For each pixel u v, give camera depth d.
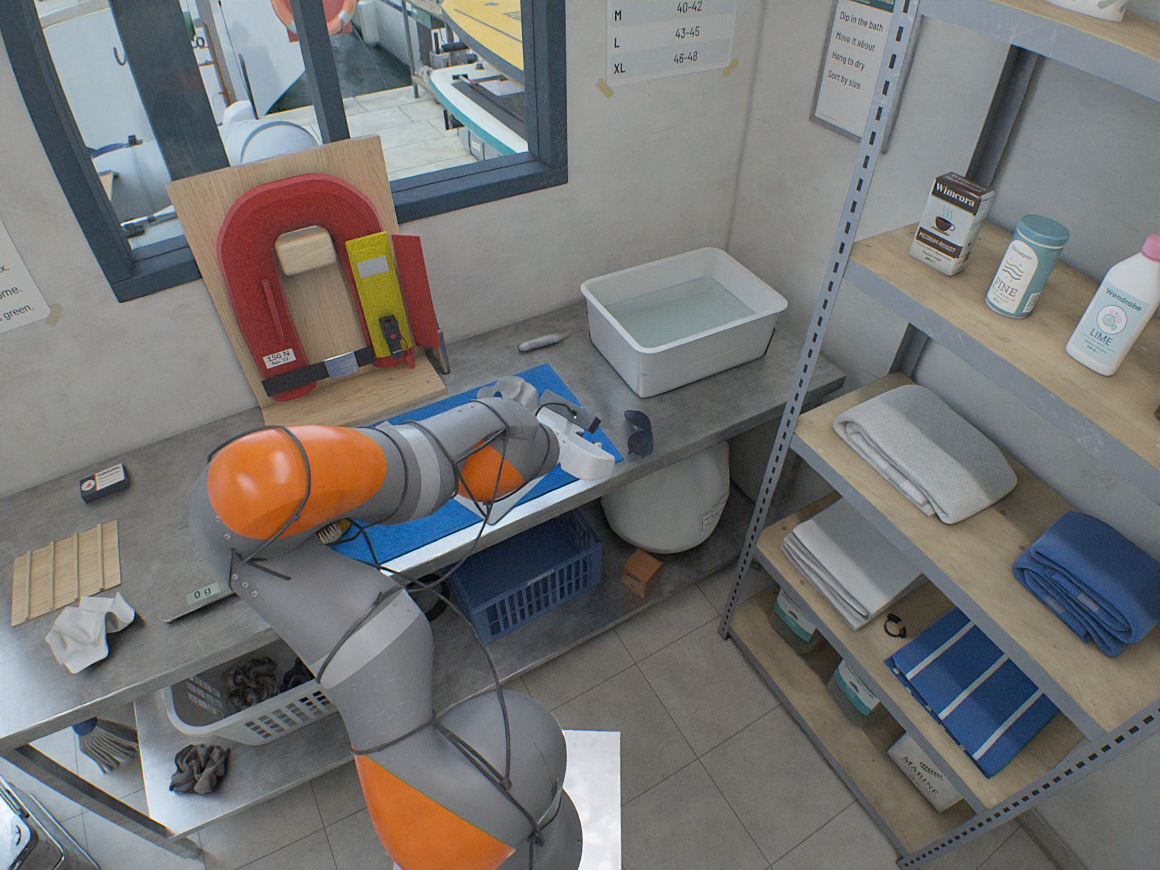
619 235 1.721
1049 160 1.061
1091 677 0.972
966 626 1.464
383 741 0.661
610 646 2.020
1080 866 1.459
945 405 1.340
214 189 1.113
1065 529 1.077
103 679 0.996
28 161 0.947
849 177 1.473
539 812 0.708
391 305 1.365
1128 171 0.950
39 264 1.053
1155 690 0.948
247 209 1.111
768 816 1.666
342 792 1.689
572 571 1.811
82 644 1.030
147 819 1.354
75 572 1.130
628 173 1.611
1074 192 1.043
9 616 1.065
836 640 1.493
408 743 0.664
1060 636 1.027
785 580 1.601
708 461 1.860
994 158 1.137
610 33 1.351
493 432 0.948
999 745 1.265
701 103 1.587
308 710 1.562
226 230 1.119
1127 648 1.005
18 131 0.911
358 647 0.669
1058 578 1.026
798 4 1.404
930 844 1.407
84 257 1.091
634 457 1.378
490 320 1.678
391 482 0.783
